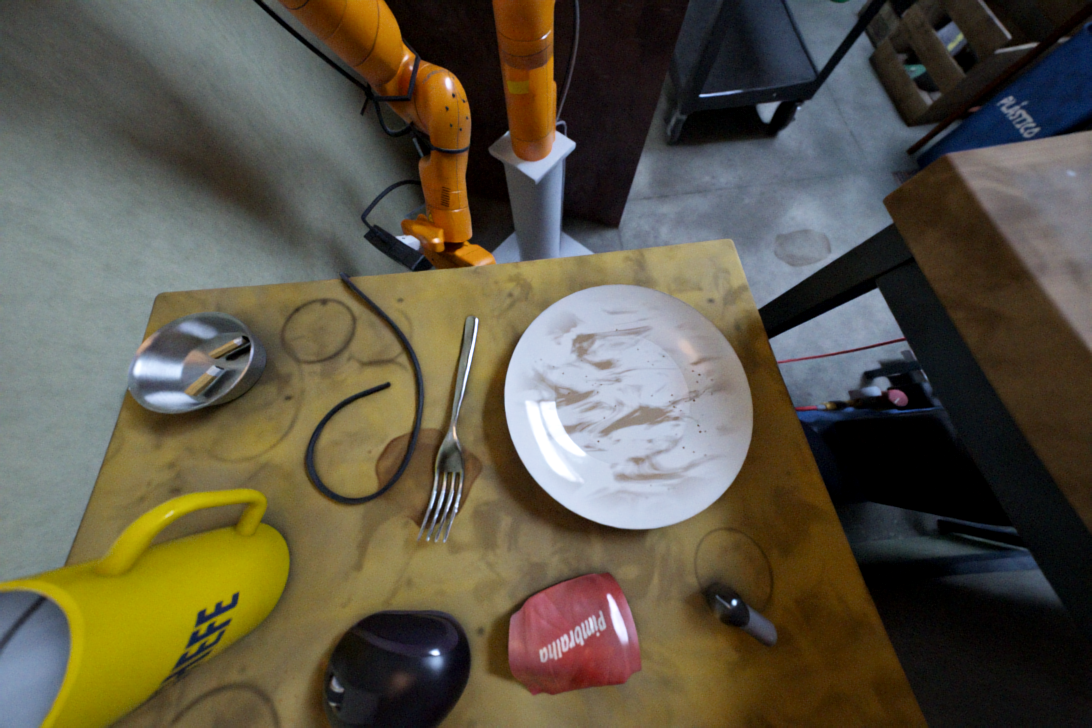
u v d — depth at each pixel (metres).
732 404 0.229
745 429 0.220
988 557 0.670
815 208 1.219
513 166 0.586
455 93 0.346
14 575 0.209
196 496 0.162
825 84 1.423
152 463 0.231
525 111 0.503
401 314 0.269
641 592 0.208
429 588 0.207
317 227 0.510
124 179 0.283
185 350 0.251
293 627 0.201
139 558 0.154
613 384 0.247
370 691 0.162
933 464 0.483
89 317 0.249
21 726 0.146
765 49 1.196
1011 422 0.163
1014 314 0.150
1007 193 0.158
